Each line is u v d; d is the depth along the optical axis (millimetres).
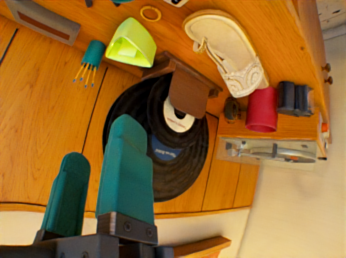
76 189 129
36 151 342
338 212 650
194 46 277
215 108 646
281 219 854
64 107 388
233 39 255
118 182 80
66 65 386
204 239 749
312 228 709
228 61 315
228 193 820
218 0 199
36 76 339
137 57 345
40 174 346
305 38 220
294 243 748
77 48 392
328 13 779
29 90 330
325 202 703
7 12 276
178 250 601
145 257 64
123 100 352
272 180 978
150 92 358
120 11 252
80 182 136
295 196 838
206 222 753
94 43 344
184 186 457
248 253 920
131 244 69
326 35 872
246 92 287
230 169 824
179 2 206
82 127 418
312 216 729
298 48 237
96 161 440
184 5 222
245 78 273
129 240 67
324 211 694
